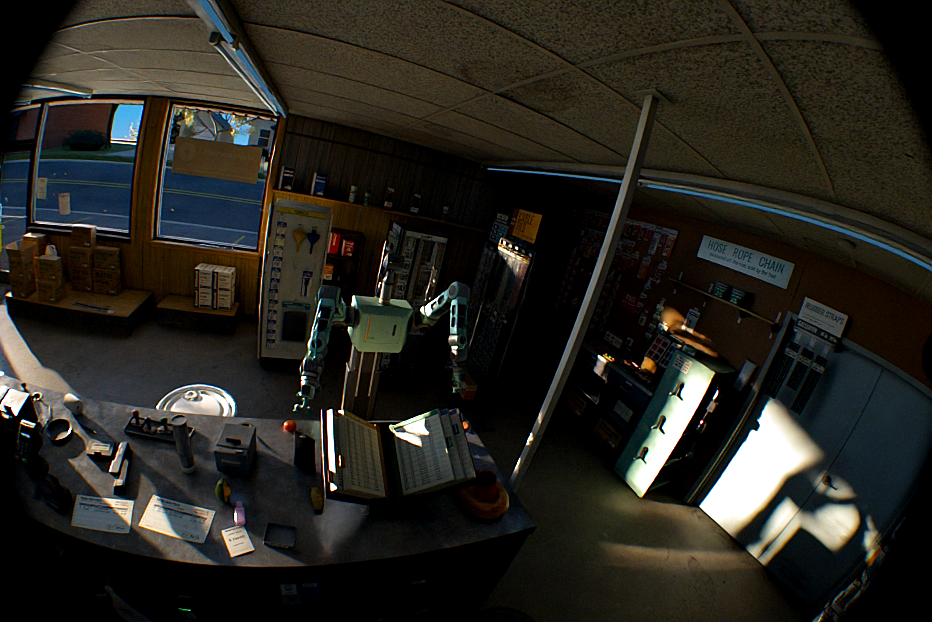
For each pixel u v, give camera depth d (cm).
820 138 64.8
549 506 253.5
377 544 98.0
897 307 132.8
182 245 336.3
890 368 133.4
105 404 100.3
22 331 186.7
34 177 210.9
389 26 96.7
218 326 355.8
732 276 273.0
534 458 310.0
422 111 223.8
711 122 96.0
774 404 230.1
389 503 110.1
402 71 144.3
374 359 214.0
